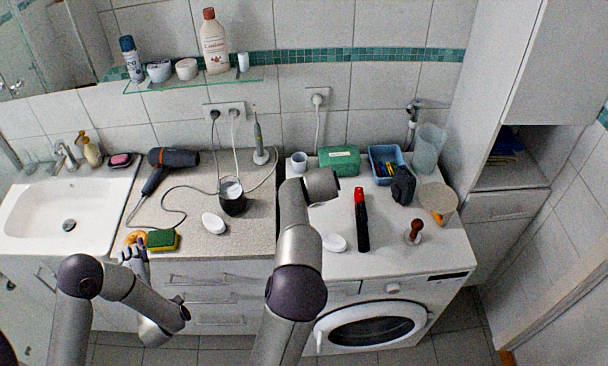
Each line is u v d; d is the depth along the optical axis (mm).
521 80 830
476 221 1296
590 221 983
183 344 1679
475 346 1606
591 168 972
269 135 1366
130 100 1204
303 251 552
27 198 1286
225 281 1204
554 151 1139
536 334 1370
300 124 1334
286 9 1005
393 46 1107
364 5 1002
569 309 1162
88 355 1609
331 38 1082
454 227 1115
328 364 1603
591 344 1013
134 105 1221
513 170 1235
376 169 1289
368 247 1043
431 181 1260
